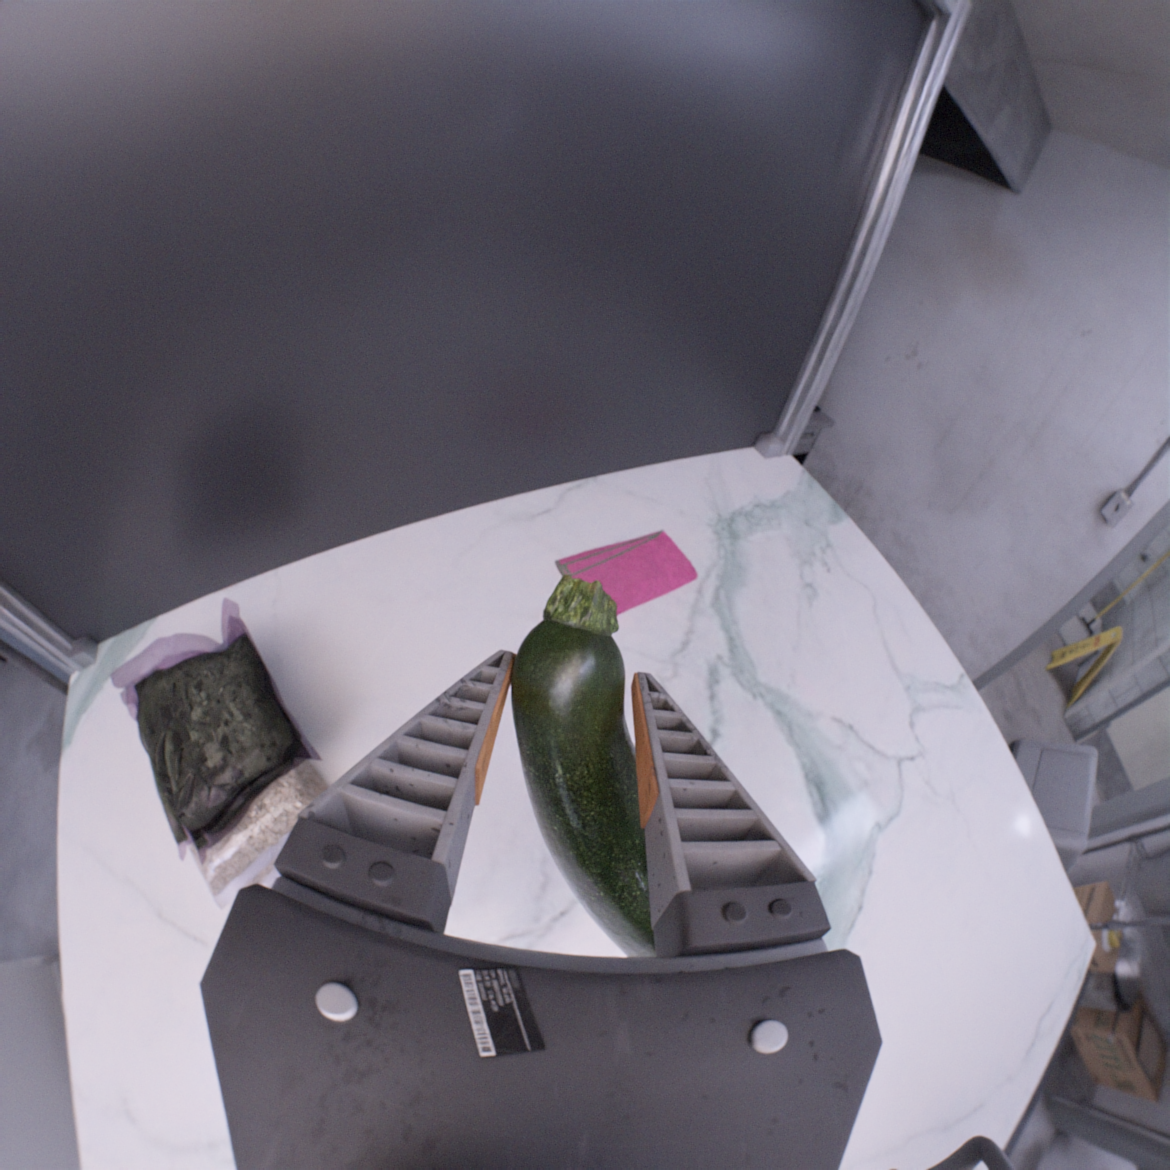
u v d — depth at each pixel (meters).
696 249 0.435
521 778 0.422
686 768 0.104
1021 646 1.120
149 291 0.169
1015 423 0.957
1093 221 0.384
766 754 0.472
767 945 0.056
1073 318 0.597
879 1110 0.170
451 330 0.403
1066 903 0.309
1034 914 0.311
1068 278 0.547
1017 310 0.769
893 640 0.600
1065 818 0.506
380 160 0.214
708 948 0.054
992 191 0.602
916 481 1.438
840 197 0.404
